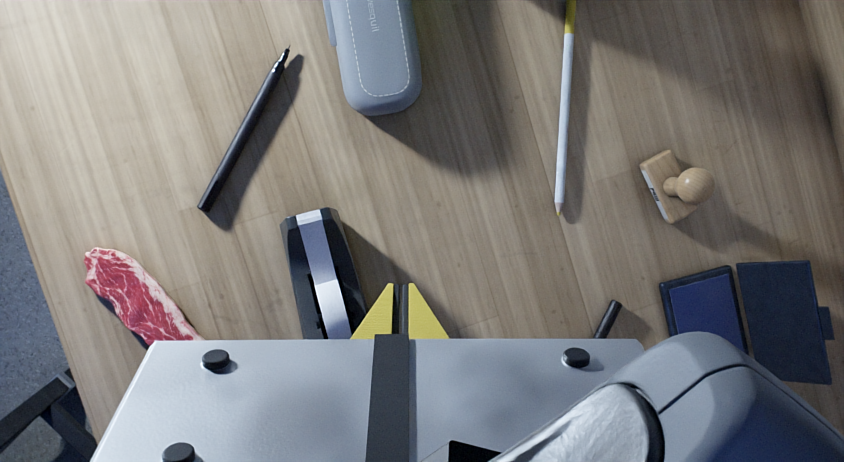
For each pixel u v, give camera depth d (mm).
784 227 787
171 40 691
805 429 87
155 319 689
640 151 760
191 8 692
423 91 726
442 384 177
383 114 709
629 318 767
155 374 180
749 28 771
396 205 727
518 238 746
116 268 683
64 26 677
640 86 757
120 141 689
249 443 159
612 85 753
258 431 163
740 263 763
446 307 739
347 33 671
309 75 710
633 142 759
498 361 185
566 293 756
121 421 165
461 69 730
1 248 1503
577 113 749
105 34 683
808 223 790
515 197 744
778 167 783
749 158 777
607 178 757
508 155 741
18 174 677
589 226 756
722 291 768
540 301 752
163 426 164
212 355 184
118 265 683
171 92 693
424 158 729
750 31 772
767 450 84
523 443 104
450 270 738
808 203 789
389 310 253
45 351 1524
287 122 709
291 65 707
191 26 693
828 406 803
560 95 746
